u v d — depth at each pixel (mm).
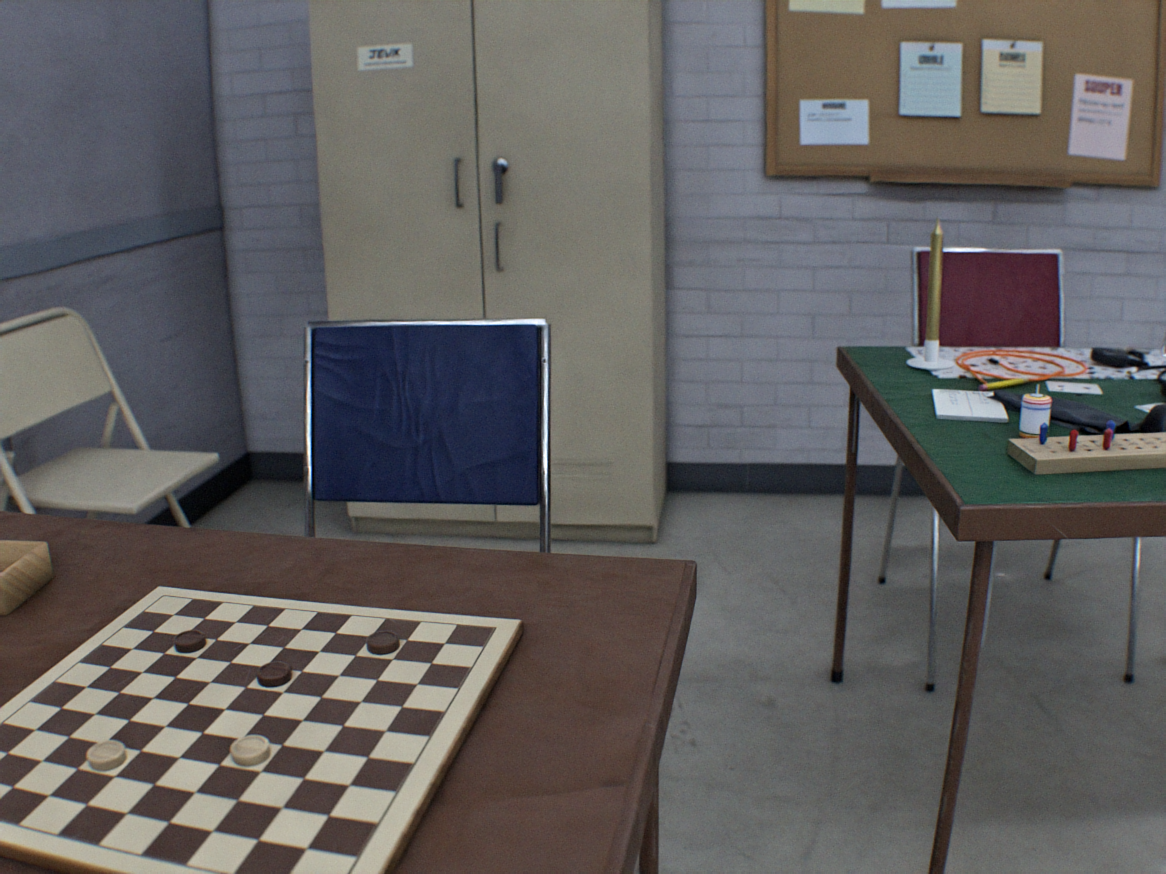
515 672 766
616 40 2395
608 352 2629
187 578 930
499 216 2558
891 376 1659
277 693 710
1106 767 1704
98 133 2415
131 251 2607
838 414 3067
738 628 2303
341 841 552
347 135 2540
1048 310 2294
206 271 3029
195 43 2864
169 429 2838
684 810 1665
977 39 2685
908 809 1637
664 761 1807
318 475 1492
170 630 801
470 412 1469
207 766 618
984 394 1510
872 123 2793
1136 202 2768
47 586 906
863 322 2976
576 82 2437
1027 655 2121
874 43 2726
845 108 2790
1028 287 2295
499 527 2846
